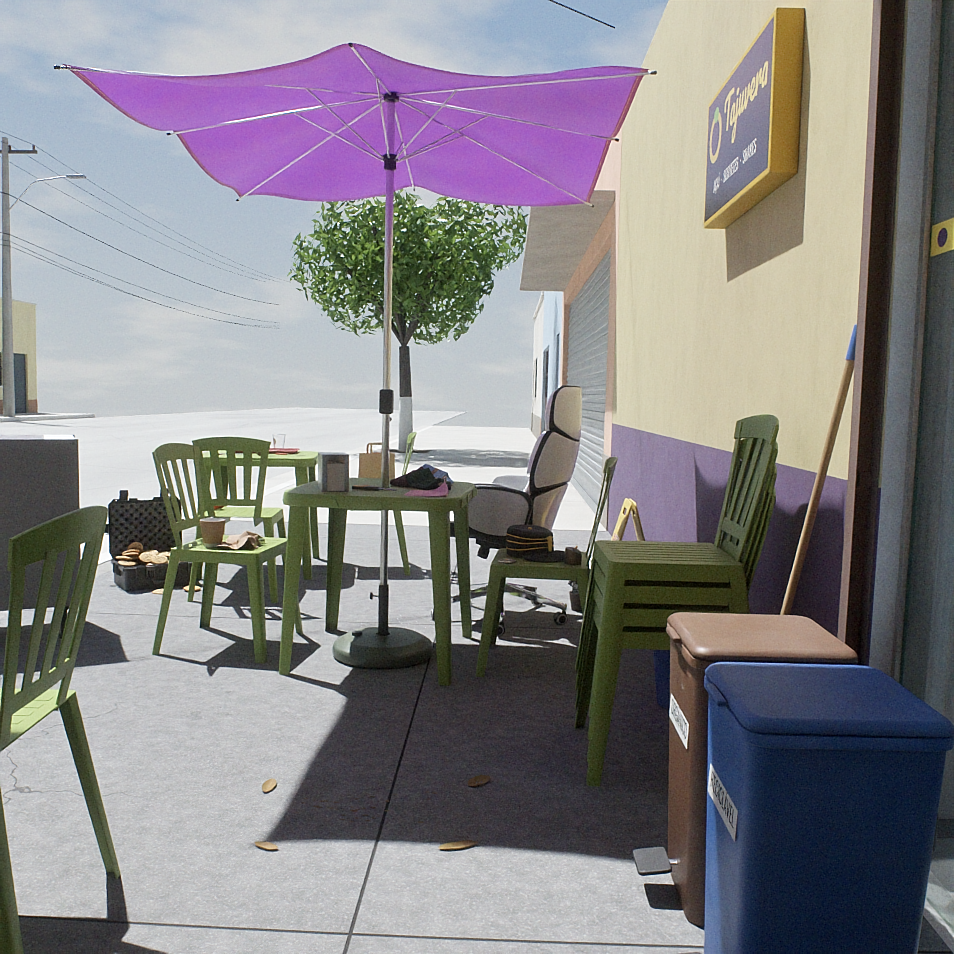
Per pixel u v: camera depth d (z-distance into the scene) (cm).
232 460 437.9
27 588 361.0
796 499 258.9
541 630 406.6
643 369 554.4
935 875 198.9
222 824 216.1
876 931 136.6
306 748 264.5
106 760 251.3
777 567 275.0
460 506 330.4
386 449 353.5
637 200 597.8
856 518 207.2
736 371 330.4
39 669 330.5
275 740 269.9
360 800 231.3
